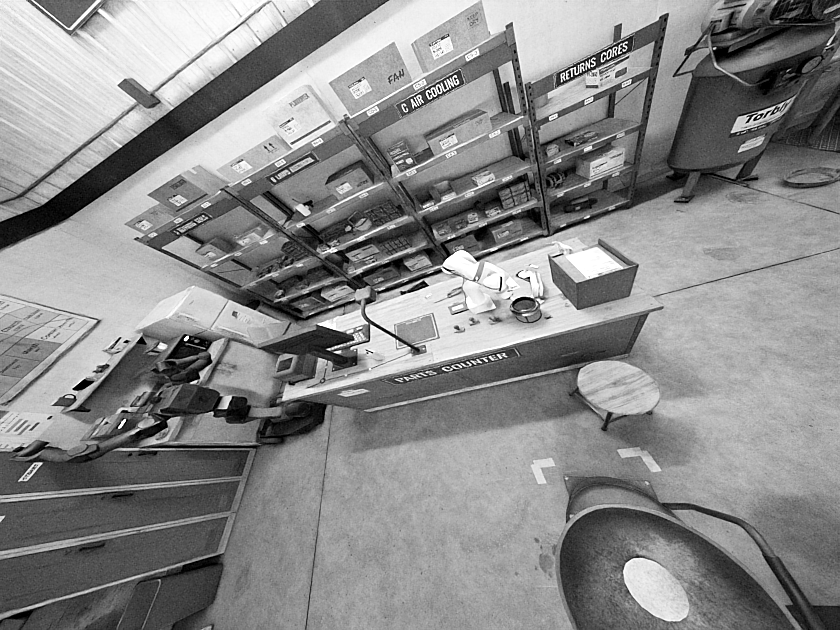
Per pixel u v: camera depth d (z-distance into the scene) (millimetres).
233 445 2491
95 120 1992
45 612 1584
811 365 1443
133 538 1720
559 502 1482
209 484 2186
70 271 2432
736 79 1688
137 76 1809
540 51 1946
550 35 1877
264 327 2695
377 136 2307
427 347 1513
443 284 1838
